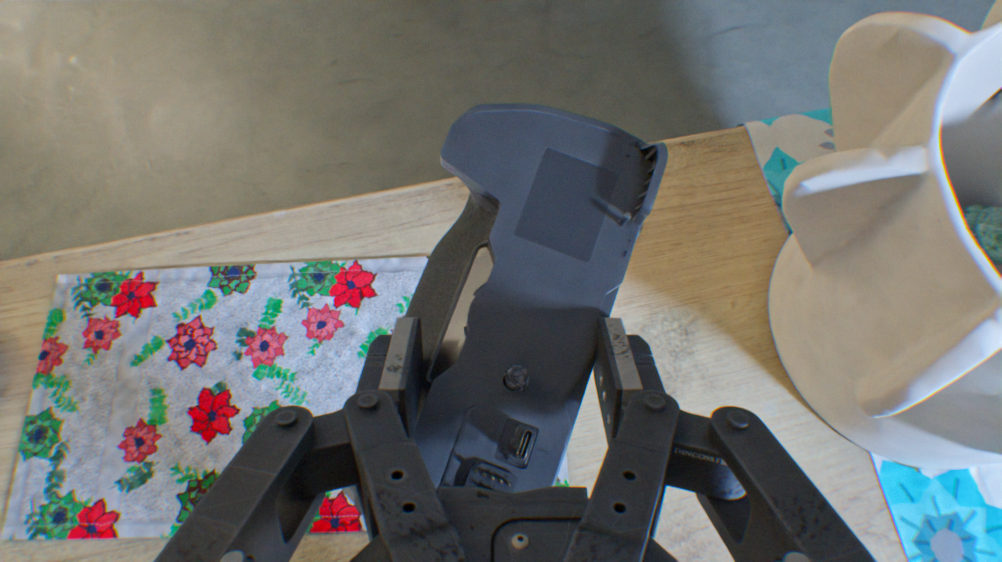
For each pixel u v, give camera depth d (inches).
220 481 5.44
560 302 7.88
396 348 7.19
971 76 15.13
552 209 8.17
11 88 66.84
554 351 7.74
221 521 5.07
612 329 7.49
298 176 62.14
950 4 67.69
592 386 19.46
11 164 63.52
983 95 16.11
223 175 62.40
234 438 19.01
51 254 21.45
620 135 8.46
